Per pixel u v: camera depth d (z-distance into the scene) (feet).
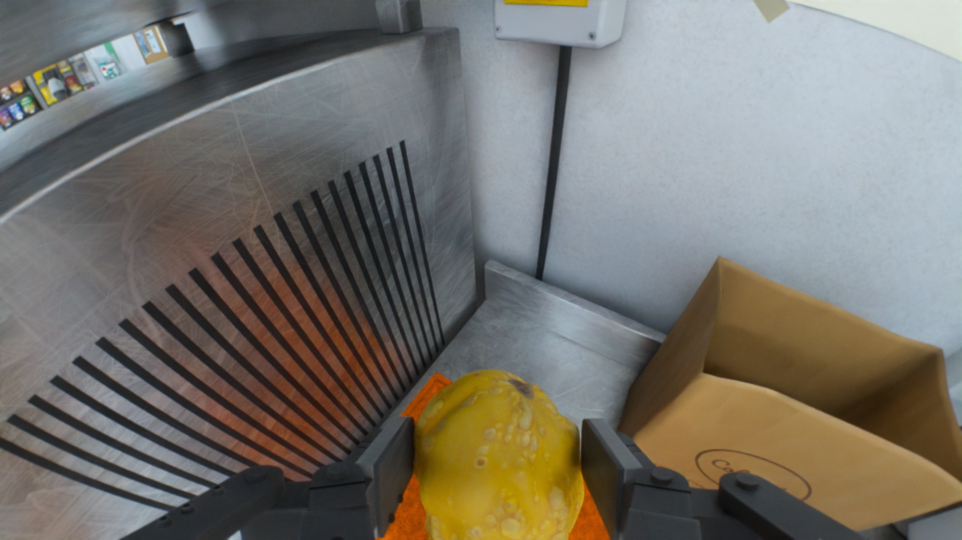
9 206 0.297
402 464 0.319
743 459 0.731
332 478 0.224
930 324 0.718
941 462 0.428
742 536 0.173
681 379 0.742
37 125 0.913
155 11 1.007
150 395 0.554
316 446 1.094
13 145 0.707
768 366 0.926
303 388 0.946
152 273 0.504
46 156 0.453
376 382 1.288
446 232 1.324
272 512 0.199
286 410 0.914
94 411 0.458
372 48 0.727
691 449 0.835
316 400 1.015
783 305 0.788
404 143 0.939
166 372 0.574
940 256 0.624
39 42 0.554
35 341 0.355
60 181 0.342
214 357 0.665
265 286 0.725
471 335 1.709
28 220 0.316
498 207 1.613
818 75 0.635
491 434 0.292
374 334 1.162
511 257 1.789
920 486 0.415
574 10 0.714
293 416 0.948
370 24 1.337
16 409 0.336
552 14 0.748
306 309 0.856
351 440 1.280
